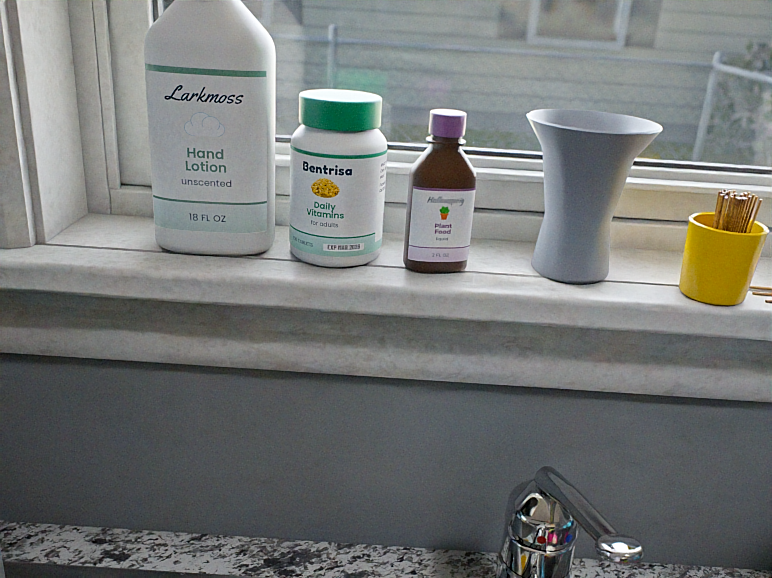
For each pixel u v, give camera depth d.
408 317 0.508
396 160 0.566
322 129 0.471
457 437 0.564
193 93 0.463
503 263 0.529
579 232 0.487
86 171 0.565
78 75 0.538
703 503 0.582
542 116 0.506
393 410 0.556
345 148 0.466
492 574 0.580
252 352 0.526
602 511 0.587
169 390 0.554
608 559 0.369
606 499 0.582
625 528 0.592
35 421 0.567
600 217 0.484
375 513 0.592
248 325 0.517
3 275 0.478
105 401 0.559
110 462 0.580
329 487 0.584
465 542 0.601
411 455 0.571
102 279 0.477
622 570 0.593
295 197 0.491
